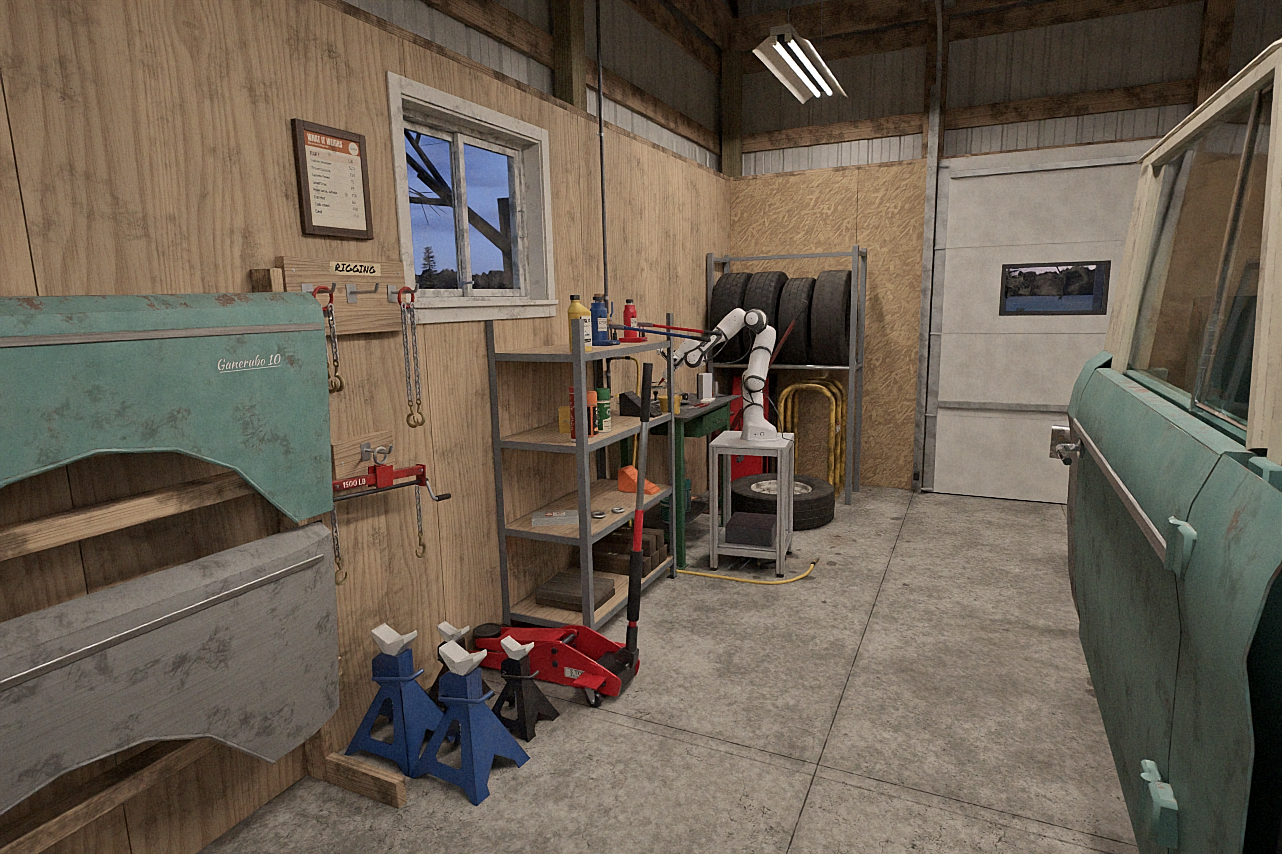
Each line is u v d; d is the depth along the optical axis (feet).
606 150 12.775
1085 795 7.064
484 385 9.992
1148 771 2.875
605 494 12.086
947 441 17.539
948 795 7.106
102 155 5.543
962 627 10.674
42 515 5.317
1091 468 4.850
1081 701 8.683
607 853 6.456
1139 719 3.314
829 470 17.106
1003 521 15.576
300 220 7.171
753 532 12.949
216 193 6.377
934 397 17.493
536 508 11.363
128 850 6.007
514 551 10.878
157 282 5.964
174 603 5.349
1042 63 15.958
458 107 9.127
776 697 8.914
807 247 18.358
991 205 16.288
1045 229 15.917
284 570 6.175
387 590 8.533
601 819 6.881
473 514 9.930
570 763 7.726
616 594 11.182
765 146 18.723
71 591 5.517
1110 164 15.150
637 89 14.507
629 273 13.874
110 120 5.579
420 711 7.961
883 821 6.775
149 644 5.203
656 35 15.462
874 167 17.361
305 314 6.236
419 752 7.769
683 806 7.033
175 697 5.423
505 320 10.348
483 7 10.051
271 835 6.766
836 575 12.767
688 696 8.980
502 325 10.290
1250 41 14.411
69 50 5.307
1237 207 3.200
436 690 8.817
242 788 6.938
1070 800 7.000
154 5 5.823
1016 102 16.183
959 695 8.870
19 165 5.073
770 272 17.361
